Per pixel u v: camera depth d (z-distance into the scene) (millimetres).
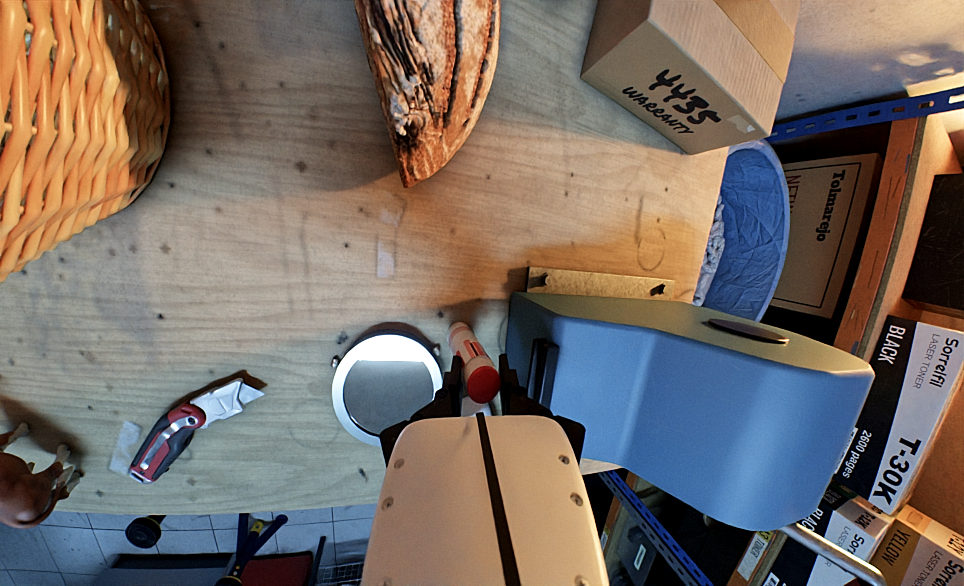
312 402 271
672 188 326
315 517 1274
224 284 224
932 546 378
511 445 125
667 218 335
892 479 383
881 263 401
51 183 102
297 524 1260
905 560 414
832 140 578
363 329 267
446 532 91
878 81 365
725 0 190
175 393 233
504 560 74
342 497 307
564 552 84
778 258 539
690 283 375
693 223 349
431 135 181
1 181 77
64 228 128
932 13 238
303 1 191
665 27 184
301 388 264
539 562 81
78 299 193
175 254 208
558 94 261
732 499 165
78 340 199
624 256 331
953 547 362
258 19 186
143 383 223
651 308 279
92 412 214
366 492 314
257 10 184
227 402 236
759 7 200
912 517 432
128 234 195
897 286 414
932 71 301
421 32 140
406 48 141
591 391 209
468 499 101
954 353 327
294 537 1271
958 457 447
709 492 174
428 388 284
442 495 104
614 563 1079
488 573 79
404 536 92
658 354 190
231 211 213
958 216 350
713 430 170
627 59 220
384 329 271
